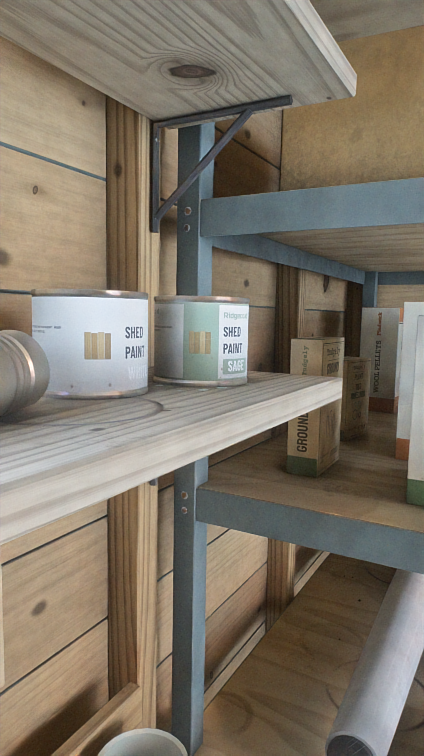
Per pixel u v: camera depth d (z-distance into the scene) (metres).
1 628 0.402
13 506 0.173
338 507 0.555
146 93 0.474
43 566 0.519
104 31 0.371
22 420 0.272
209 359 0.412
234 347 0.421
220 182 0.764
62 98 0.497
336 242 0.819
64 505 0.194
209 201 0.568
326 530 0.538
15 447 0.218
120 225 0.552
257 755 0.655
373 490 0.612
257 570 0.992
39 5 0.341
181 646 0.640
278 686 0.779
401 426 0.743
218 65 0.418
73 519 0.551
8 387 0.256
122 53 0.402
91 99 0.529
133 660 0.599
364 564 1.172
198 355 0.411
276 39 0.377
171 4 0.337
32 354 0.278
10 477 0.178
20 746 0.511
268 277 0.934
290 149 0.585
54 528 0.529
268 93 0.468
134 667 0.599
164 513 0.700
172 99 0.486
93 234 0.546
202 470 0.621
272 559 1.021
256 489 0.607
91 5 0.340
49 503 0.187
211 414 0.300
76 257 0.527
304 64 0.413
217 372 0.415
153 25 0.362
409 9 0.737
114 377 0.346
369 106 0.545
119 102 0.539
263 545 1.005
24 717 0.512
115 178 0.550
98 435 0.242
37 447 0.218
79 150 0.520
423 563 0.495
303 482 0.636
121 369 0.349
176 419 0.283
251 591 0.972
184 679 0.643
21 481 0.177
